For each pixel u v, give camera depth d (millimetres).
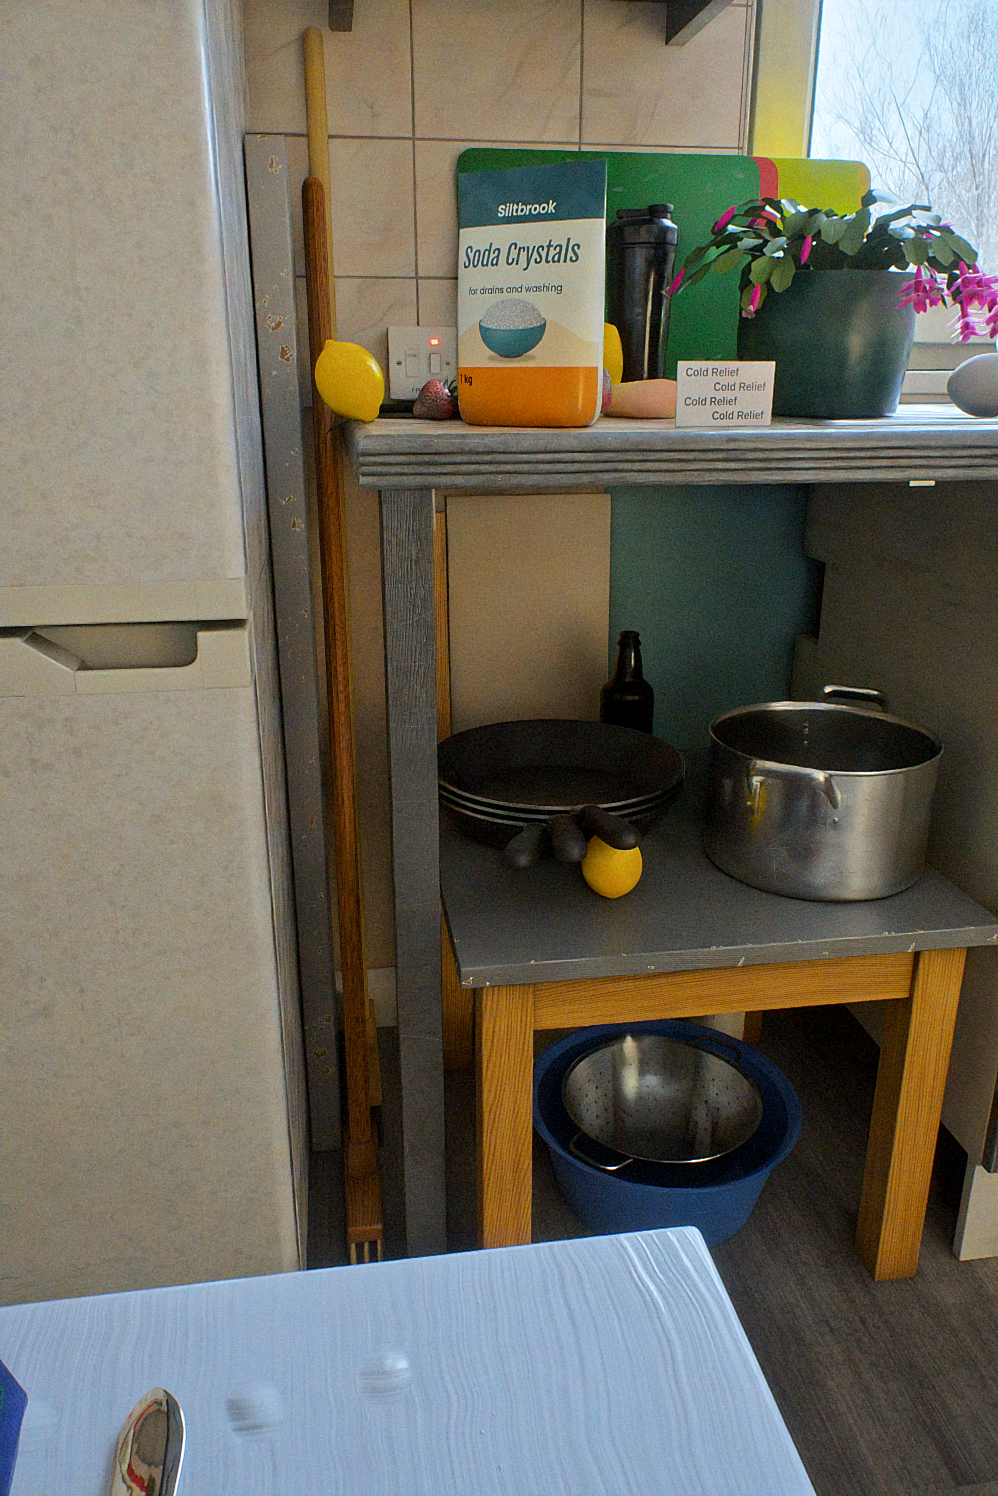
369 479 812
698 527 1508
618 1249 272
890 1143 1146
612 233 1244
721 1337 247
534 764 1392
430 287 1349
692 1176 1214
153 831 852
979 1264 1224
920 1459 1005
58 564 778
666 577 1524
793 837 1073
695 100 1327
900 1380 1083
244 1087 939
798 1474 217
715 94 1328
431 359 1338
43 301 724
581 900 1093
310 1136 1431
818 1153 1399
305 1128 1297
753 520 1517
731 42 1313
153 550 786
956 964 1077
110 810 841
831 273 1080
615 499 1478
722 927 1039
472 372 915
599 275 862
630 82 1310
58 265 718
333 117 1274
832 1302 1174
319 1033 1346
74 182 705
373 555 1452
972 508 1125
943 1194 1313
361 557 1451
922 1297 1181
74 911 863
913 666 1255
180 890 872
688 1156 1343
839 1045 1623
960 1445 1018
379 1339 247
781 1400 1063
